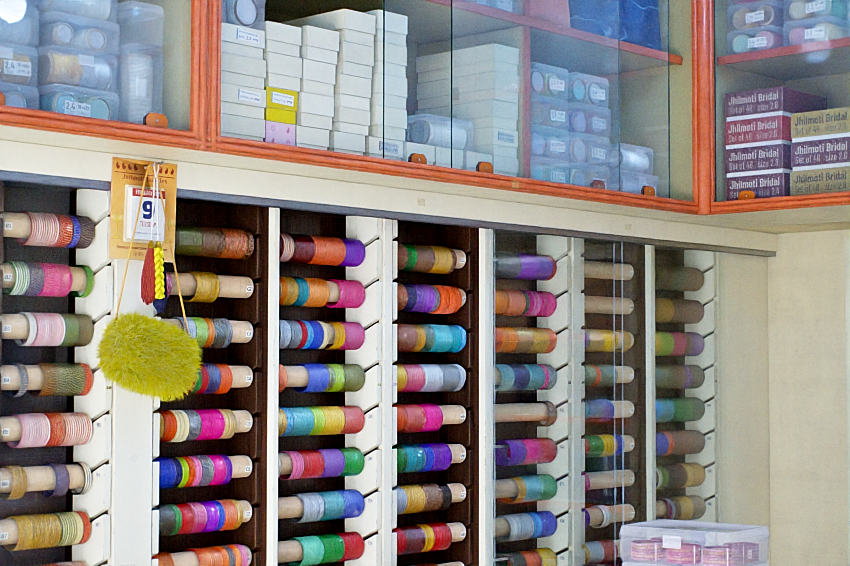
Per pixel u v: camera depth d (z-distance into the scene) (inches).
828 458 189.64
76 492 123.81
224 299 139.53
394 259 147.03
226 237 133.86
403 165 136.66
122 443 123.49
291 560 139.05
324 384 141.85
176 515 129.05
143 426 125.03
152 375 121.48
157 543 125.87
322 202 138.18
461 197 151.77
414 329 150.89
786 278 194.39
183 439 130.42
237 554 133.74
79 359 125.09
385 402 145.31
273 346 135.48
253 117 127.96
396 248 147.28
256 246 136.50
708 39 171.18
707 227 183.56
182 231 130.50
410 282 157.28
